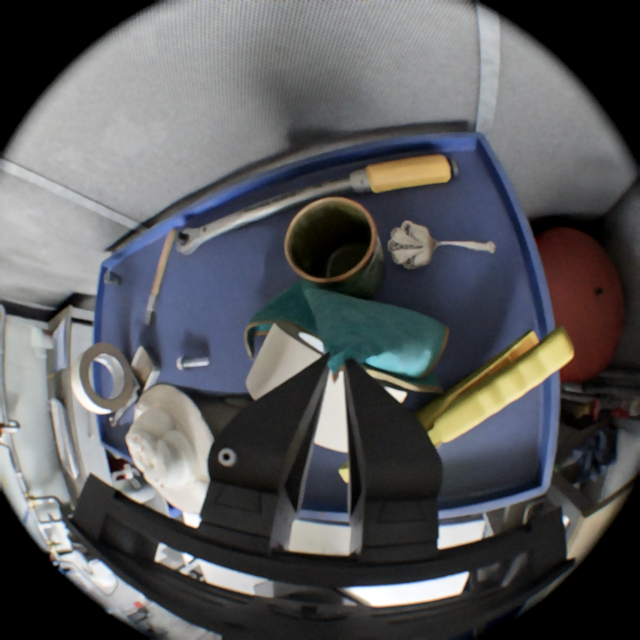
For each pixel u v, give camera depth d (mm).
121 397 348
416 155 271
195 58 141
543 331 189
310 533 269
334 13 107
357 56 167
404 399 242
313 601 226
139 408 128
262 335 304
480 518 207
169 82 161
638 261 233
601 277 323
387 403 80
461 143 241
